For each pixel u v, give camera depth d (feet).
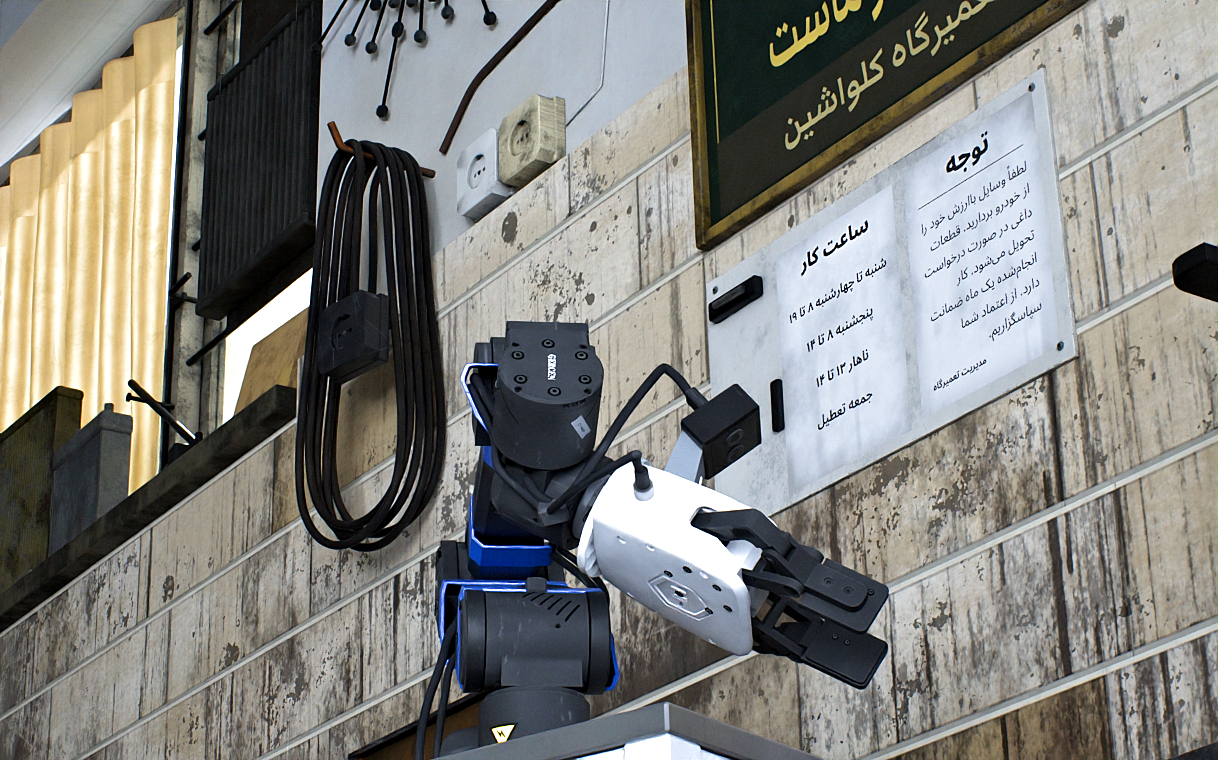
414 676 9.419
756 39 8.433
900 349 7.439
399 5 10.964
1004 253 7.144
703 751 4.117
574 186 9.246
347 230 10.166
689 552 4.726
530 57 9.882
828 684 7.396
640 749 4.070
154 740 11.226
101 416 13.346
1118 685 6.419
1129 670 6.398
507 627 4.952
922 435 7.272
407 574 9.635
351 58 11.248
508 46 9.990
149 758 11.230
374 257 10.128
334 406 9.904
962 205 7.347
